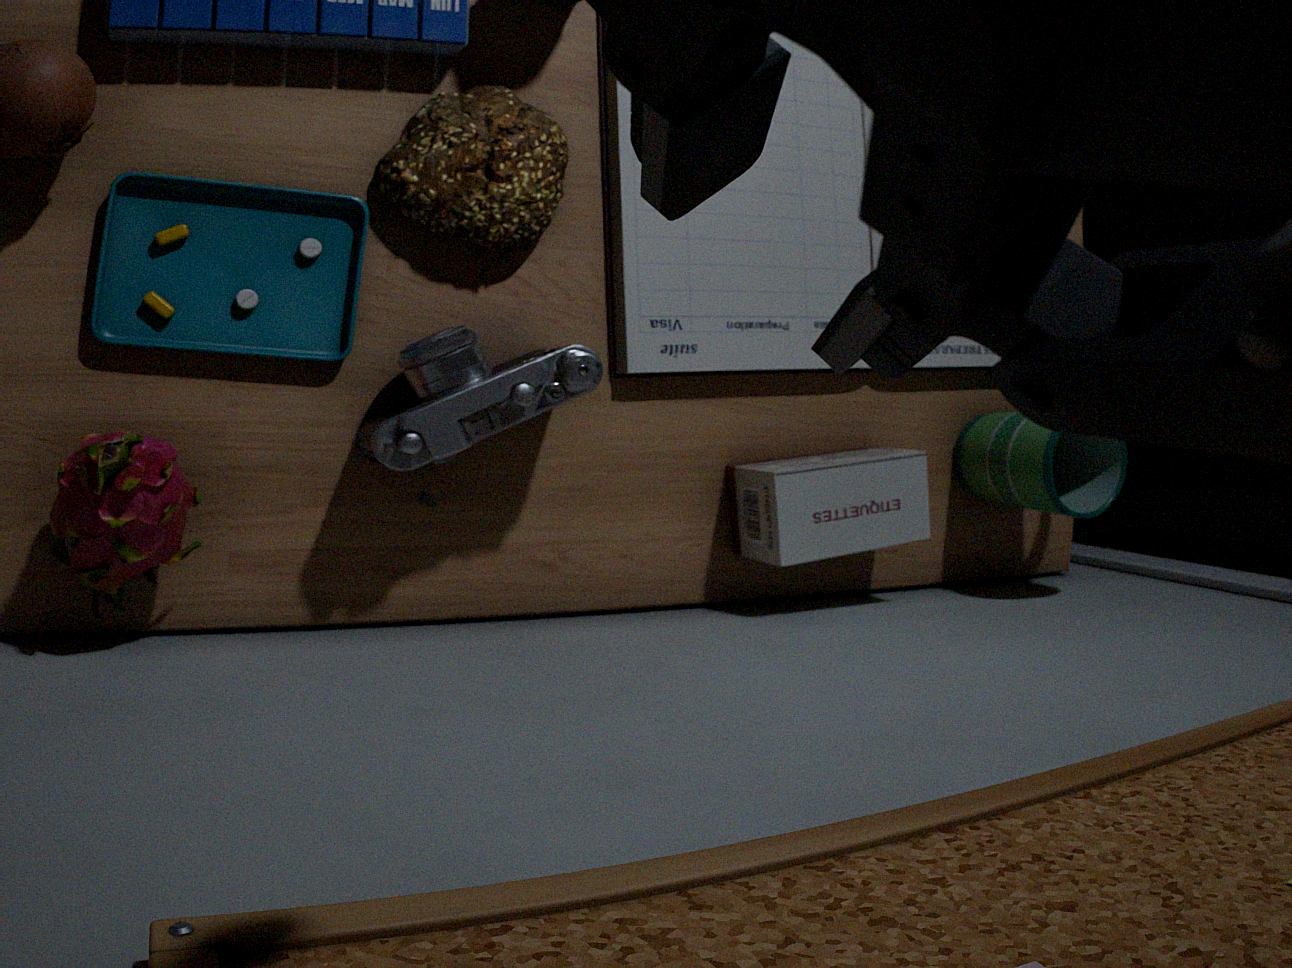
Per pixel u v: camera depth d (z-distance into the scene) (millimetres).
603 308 634
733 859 260
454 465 602
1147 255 106
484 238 577
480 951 211
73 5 477
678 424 664
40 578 502
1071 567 887
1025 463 688
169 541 480
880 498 663
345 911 219
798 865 263
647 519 660
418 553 597
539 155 567
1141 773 326
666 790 351
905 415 744
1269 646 561
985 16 57
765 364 670
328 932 209
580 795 344
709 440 675
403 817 315
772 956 213
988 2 56
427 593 601
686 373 660
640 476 655
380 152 564
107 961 206
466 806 329
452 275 591
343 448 572
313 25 513
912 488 675
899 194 88
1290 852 251
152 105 504
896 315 118
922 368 744
